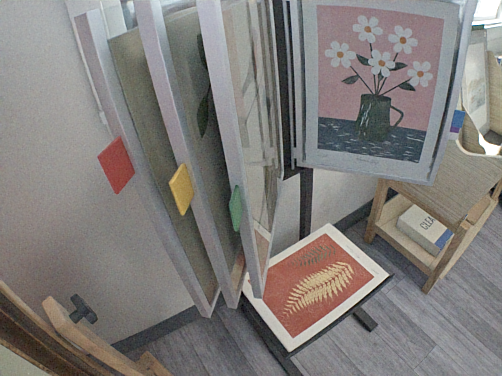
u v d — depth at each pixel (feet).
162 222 0.954
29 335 0.795
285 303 2.711
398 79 1.630
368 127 1.940
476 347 2.707
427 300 3.454
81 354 1.160
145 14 0.574
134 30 0.711
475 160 2.180
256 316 2.709
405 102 1.709
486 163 2.072
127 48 0.701
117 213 2.293
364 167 2.167
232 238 1.400
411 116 1.752
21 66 1.325
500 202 4.524
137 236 2.529
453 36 1.286
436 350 2.854
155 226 0.980
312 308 2.630
